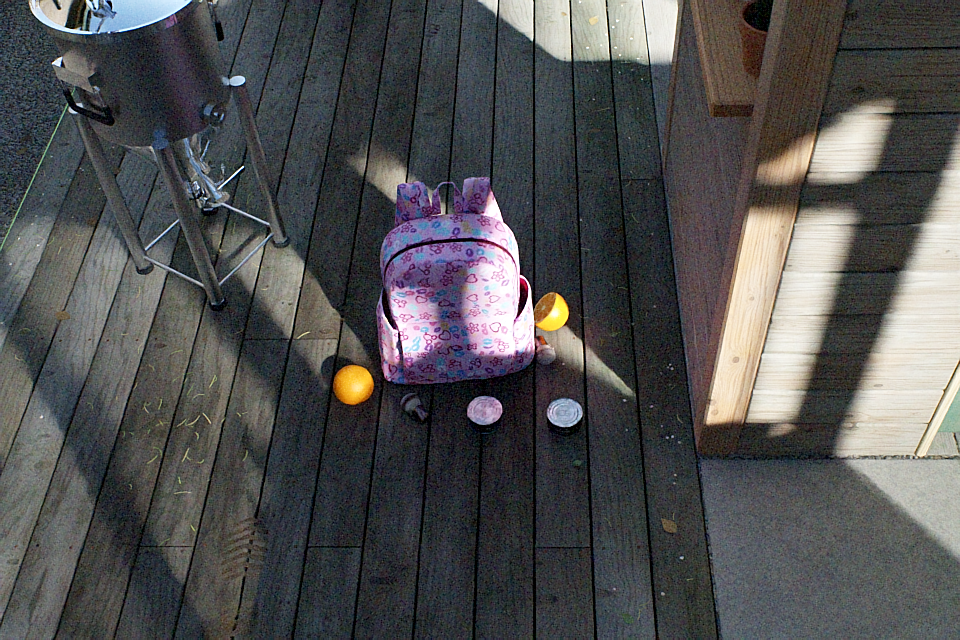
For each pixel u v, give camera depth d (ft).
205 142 8.237
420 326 7.964
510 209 9.814
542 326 8.664
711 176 7.315
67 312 9.165
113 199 8.743
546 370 8.558
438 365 8.216
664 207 9.752
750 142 5.880
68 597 7.399
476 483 7.883
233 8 12.184
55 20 7.174
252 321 9.018
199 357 8.780
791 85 5.338
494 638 7.084
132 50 7.229
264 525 7.714
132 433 8.284
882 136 5.579
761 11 5.683
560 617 7.165
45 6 7.274
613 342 8.723
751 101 5.797
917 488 7.710
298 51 11.582
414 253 7.577
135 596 7.380
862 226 6.106
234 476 8.001
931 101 5.400
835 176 5.808
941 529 7.486
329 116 10.813
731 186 6.567
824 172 5.819
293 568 7.478
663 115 10.620
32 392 8.642
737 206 6.280
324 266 9.417
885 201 5.938
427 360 8.168
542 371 8.552
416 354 8.115
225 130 10.729
